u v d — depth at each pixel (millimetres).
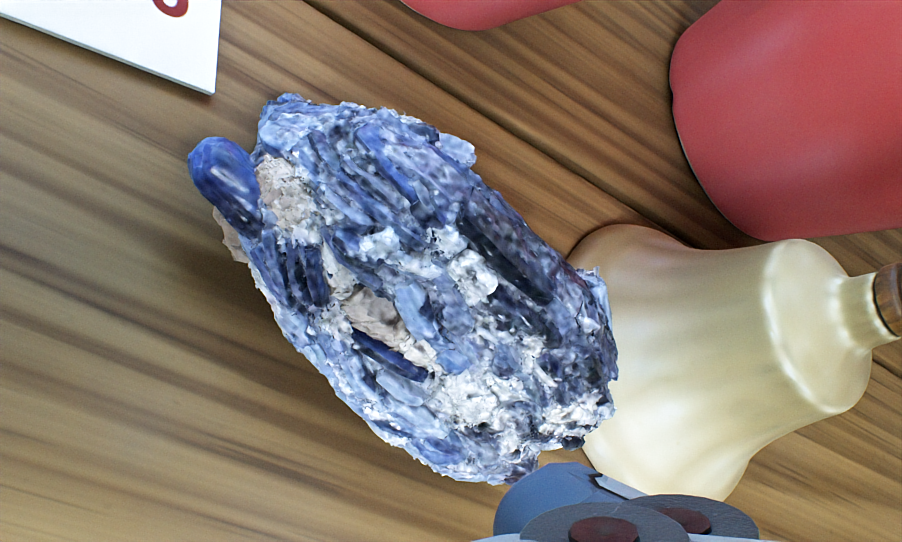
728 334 271
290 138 209
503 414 228
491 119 302
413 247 209
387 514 238
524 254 215
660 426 282
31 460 191
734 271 277
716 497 304
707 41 346
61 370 199
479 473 251
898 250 443
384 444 243
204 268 224
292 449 227
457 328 215
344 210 206
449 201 209
